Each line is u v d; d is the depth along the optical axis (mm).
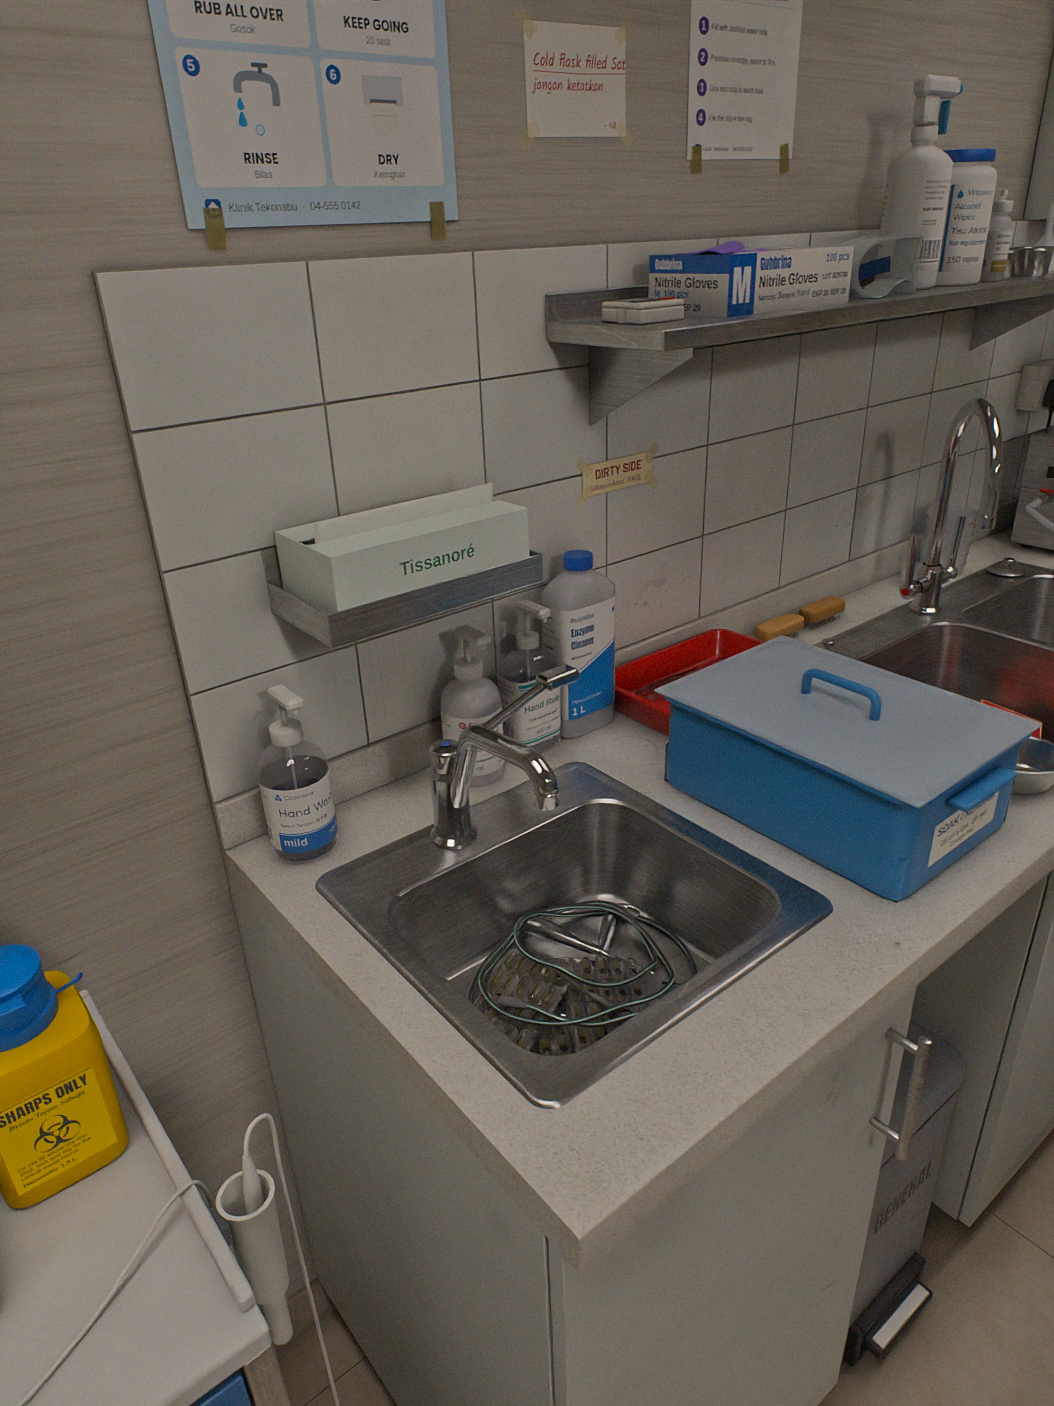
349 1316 1344
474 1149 750
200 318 871
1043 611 1797
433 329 1025
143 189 817
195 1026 1149
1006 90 1550
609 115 1086
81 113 771
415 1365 1128
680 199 1195
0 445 813
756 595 1563
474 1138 742
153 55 789
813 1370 1190
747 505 1469
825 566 1664
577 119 1062
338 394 981
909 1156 1270
